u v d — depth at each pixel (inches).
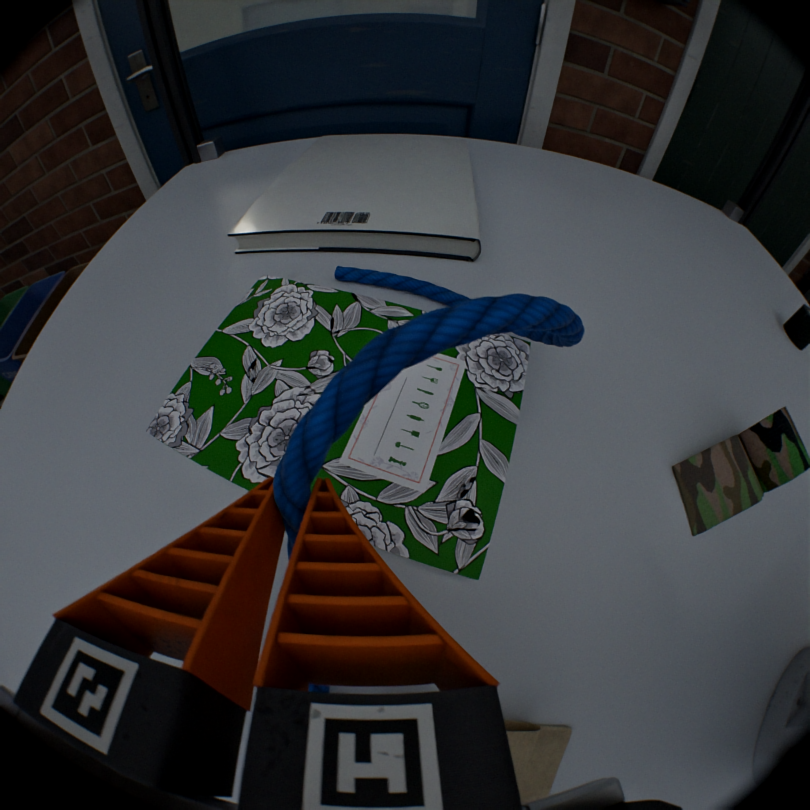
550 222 12.21
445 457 6.35
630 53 12.90
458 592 5.48
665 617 4.87
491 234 11.30
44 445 6.41
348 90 18.46
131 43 9.96
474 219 10.13
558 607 5.25
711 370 8.43
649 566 5.52
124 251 11.50
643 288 10.32
